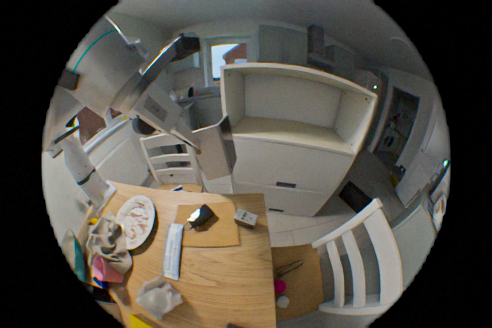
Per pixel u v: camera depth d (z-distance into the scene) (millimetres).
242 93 753
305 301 189
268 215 1021
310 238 787
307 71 339
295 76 583
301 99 723
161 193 331
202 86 1810
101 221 147
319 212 985
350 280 278
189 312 71
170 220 258
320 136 636
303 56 1202
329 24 580
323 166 598
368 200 739
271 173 730
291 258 379
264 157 668
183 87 1772
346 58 1016
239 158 717
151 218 235
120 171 721
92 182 177
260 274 165
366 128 376
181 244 206
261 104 831
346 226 260
